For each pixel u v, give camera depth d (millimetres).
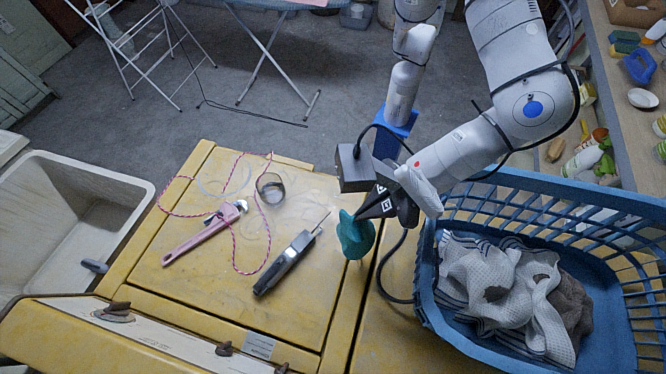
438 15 2640
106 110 2320
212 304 692
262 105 2333
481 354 415
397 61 2609
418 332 659
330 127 2203
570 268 723
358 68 2563
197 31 2885
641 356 579
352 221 535
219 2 3044
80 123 2248
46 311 538
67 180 1144
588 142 1328
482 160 359
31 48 2456
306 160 2043
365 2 2913
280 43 2768
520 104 301
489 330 649
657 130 921
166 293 706
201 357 544
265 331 662
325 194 847
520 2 298
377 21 2948
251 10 3069
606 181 1227
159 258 752
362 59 2629
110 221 1232
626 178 866
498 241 761
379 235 890
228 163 908
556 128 295
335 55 2663
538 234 778
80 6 2816
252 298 698
